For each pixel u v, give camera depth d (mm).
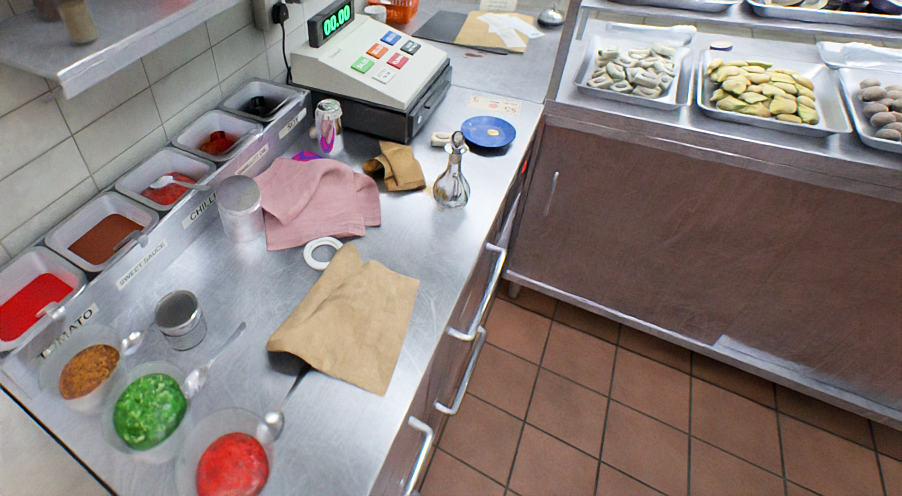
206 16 758
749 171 1094
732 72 1177
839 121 1037
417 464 738
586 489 1302
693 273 1306
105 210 982
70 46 640
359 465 641
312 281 886
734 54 1278
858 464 1297
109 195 967
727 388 1471
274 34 1366
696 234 1242
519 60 1455
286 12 1267
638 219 1306
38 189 883
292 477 637
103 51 621
